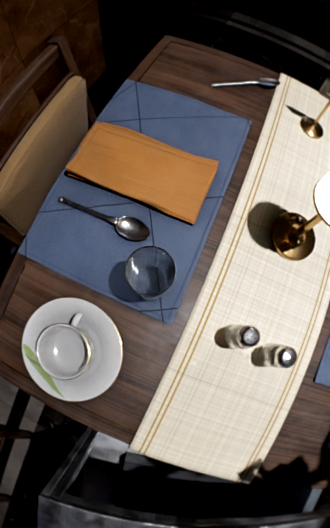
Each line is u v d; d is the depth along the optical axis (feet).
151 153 1.818
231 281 1.733
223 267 1.749
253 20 5.861
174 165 1.811
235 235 1.797
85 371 1.472
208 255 1.767
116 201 1.811
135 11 3.243
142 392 1.571
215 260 1.757
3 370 1.548
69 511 1.326
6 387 3.725
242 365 1.625
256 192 1.872
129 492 2.759
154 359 1.618
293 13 5.224
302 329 1.683
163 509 2.709
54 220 1.766
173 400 1.563
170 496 2.765
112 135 1.831
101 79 4.696
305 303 1.722
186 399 1.569
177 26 3.329
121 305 1.679
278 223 1.787
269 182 1.896
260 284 1.738
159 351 1.630
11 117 3.137
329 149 2.004
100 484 3.041
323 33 5.345
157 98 2.015
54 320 1.603
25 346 1.540
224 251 1.772
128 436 1.504
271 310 1.705
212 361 1.626
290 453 1.495
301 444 1.510
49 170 2.228
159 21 3.328
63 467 1.885
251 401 1.576
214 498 2.769
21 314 1.635
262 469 1.468
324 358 1.638
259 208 1.848
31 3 2.155
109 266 1.718
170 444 1.493
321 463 1.471
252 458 1.483
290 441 1.517
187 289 1.716
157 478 2.827
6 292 1.659
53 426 3.640
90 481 3.043
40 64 1.627
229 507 2.731
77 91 1.951
